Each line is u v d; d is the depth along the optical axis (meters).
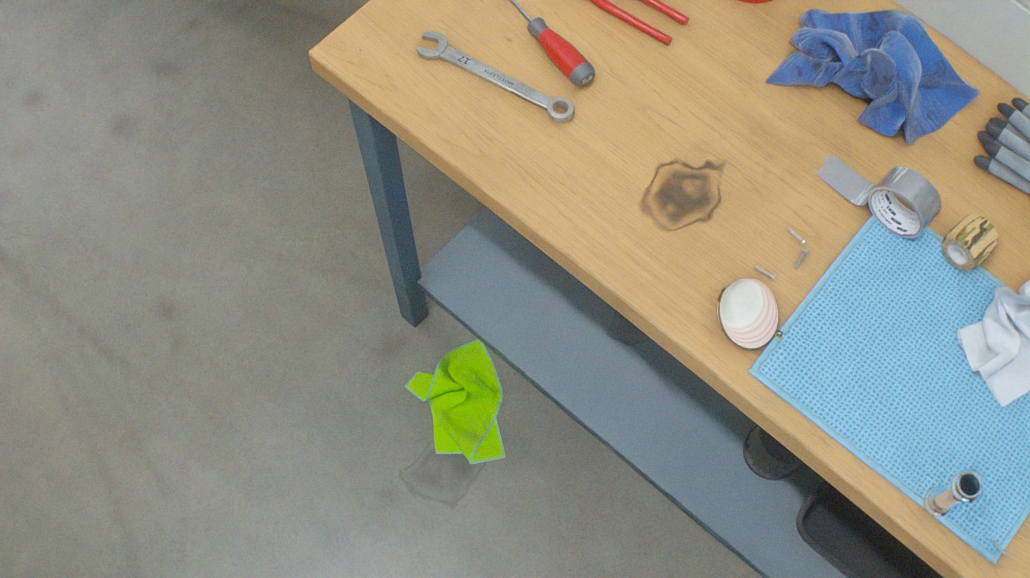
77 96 2.251
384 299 2.059
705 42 1.237
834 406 1.058
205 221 2.126
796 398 1.061
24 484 1.908
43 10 2.352
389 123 1.212
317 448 1.943
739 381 1.072
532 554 1.869
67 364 2.004
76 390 1.983
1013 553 0.998
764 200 1.153
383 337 2.029
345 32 1.241
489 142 1.180
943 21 1.240
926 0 1.235
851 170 1.168
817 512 1.708
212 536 1.877
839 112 1.200
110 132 2.213
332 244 2.105
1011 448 1.038
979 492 0.929
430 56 1.217
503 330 1.837
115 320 2.041
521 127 1.188
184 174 2.170
